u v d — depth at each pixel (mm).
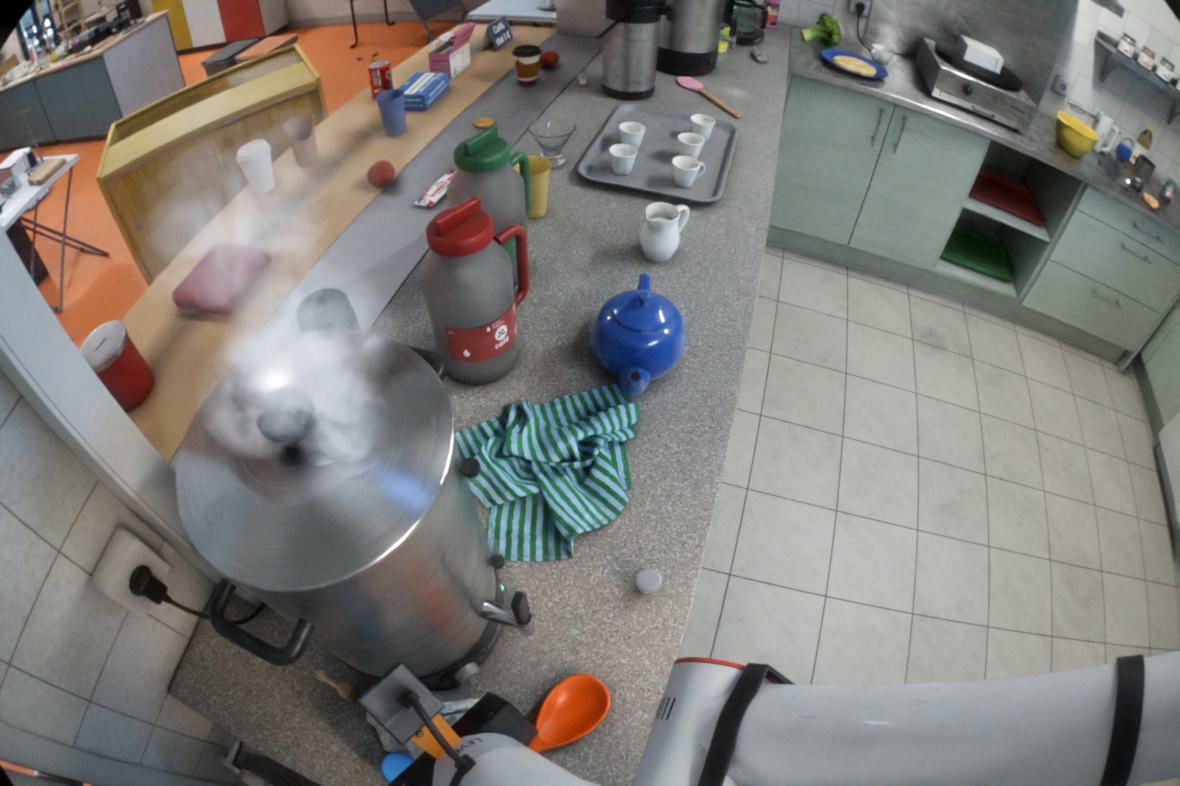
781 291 2449
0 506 353
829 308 2405
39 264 2435
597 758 630
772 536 1796
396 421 421
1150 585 1622
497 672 690
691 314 1057
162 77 3577
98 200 2983
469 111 1514
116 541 513
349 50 4201
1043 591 1653
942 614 1629
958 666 1522
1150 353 2104
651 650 714
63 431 382
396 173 1319
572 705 666
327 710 640
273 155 1914
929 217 2175
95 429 401
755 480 1913
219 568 353
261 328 1015
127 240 1710
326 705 643
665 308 888
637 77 1509
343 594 382
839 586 1697
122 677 534
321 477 385
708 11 1525
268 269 1113
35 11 4605
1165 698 171
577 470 863
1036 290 2213
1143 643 1481
